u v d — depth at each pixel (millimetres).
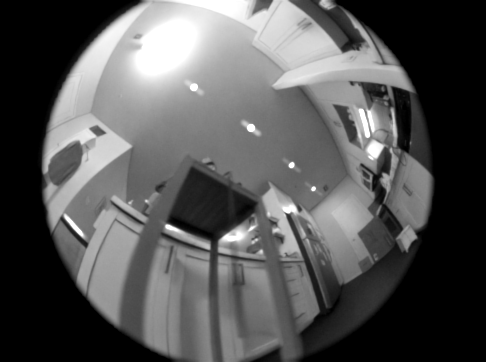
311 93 1460
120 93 1254
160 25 631
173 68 1300
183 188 407
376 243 1060
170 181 232
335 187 3023
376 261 790
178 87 1512
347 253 1697
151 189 2544
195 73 1424
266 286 601
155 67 1202
